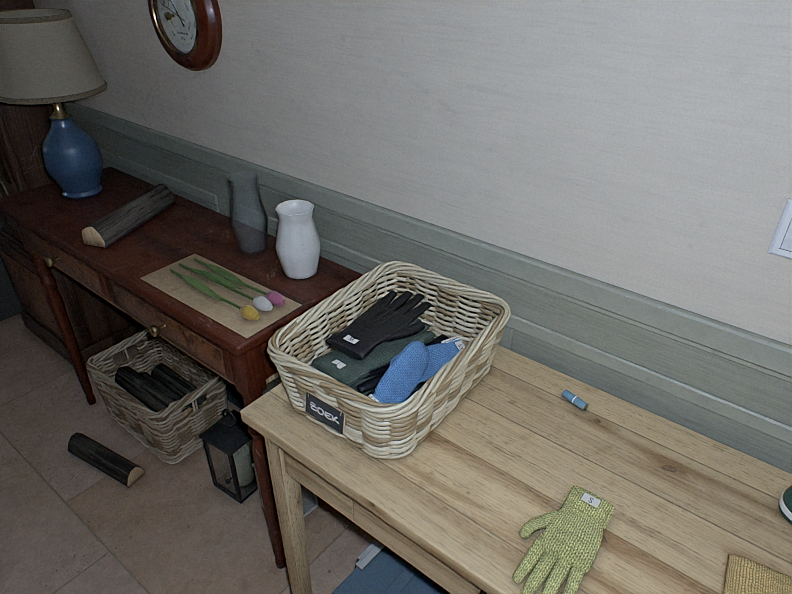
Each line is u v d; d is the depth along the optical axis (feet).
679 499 2.856
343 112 4.014
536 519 2.702
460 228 3.794
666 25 2.583
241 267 4.548
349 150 4.130
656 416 3.333
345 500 3.203
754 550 2.626
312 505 5.790
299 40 3.991
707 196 2.772
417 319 3.792
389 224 4.113
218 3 4.346
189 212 5.397
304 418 3.312
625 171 2.966
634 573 2.532
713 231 2.821
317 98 4.114
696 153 2.724
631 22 2.665
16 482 6.064
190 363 6.789
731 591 2.441
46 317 7.541
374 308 3.590
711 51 2.518
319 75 4.010
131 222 5.039
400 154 3.851
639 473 2.989
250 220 5.280
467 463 3.041
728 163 2.657
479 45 3.179
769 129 2.504
